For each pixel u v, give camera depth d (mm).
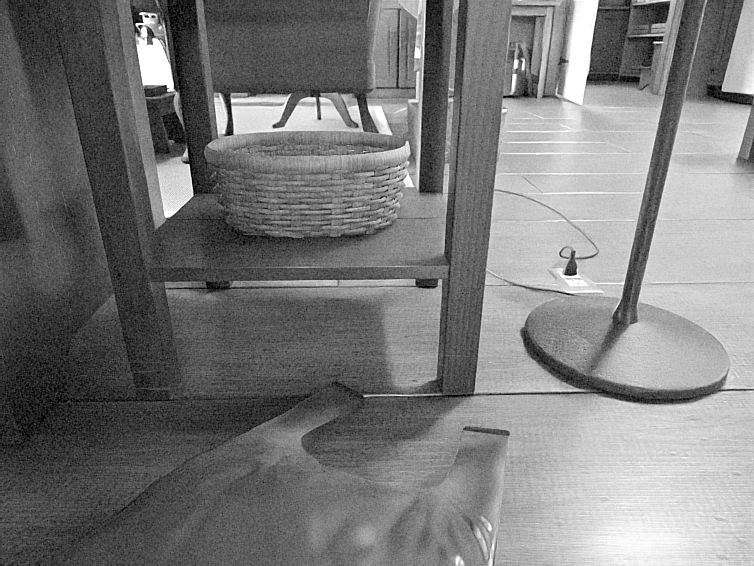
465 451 575
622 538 481
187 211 801
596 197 1578
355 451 583
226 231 715
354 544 376
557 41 4751
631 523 497
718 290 975
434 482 542
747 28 4120
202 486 428
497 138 547
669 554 466
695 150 2307
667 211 1446
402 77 4475
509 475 552
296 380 707
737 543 477
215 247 658
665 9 6588
